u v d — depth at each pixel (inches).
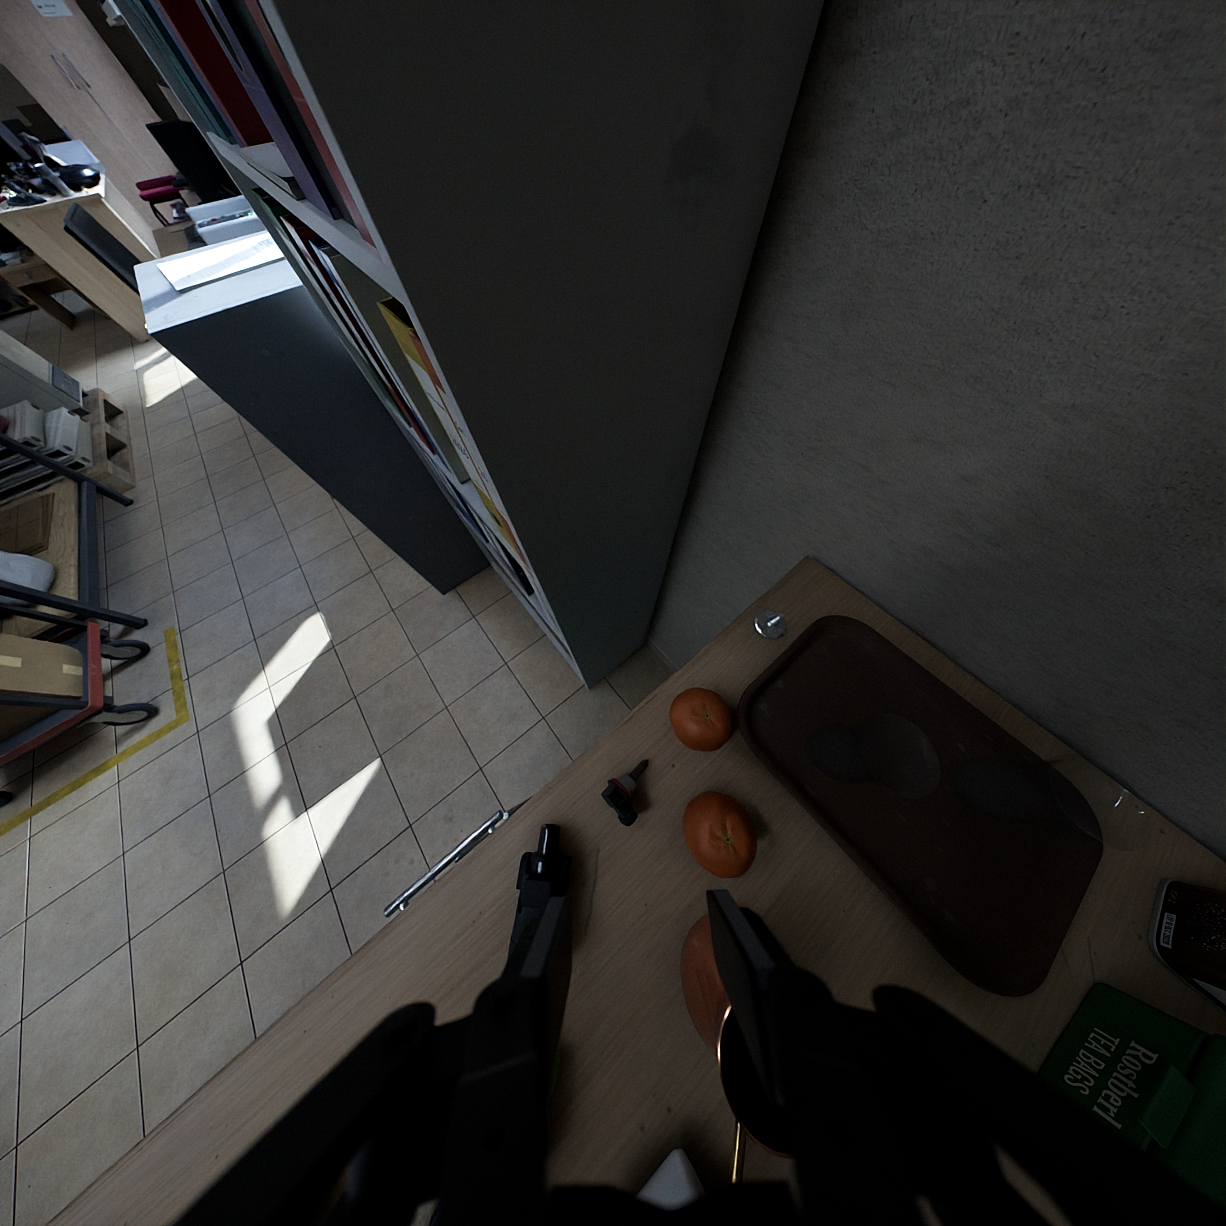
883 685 13.18
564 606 21.25
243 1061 9.16
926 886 10.28
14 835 42.52
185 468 75.94
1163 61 5.16
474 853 11.24
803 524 16.00
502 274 6.78
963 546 11.32
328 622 55.50
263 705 49.36
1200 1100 6.85
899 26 6.68
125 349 105.56
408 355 11.21
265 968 35.80
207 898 38.81
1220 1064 7.05
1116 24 5.25
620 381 10.89
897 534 12.82
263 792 43.89
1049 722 12.47
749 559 20.74
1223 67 4.90
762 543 18.99
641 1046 9.05
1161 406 6.94
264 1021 33.90
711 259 9.73
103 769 45.91
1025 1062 8.64
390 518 40.38
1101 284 6.66
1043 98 6.03
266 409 26.40
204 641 54.74
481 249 6.28
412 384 17.48
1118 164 5.87
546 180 6.16
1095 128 5.84
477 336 7.30
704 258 9.56
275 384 25.72
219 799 43.67
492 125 5.26
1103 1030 8.42
